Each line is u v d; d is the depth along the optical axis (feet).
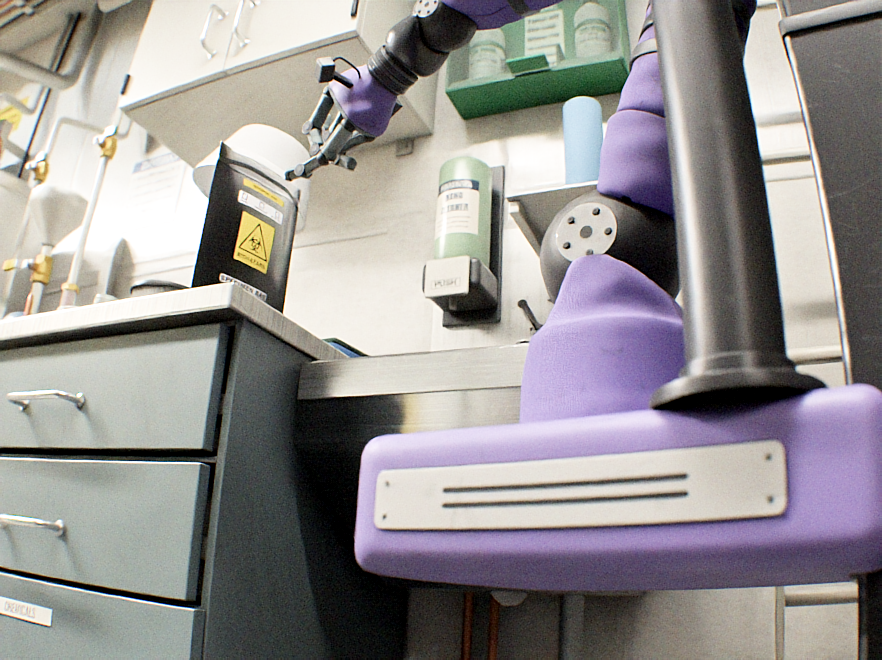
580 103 3.709
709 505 1.031
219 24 4.350
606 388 1.593
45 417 2.896
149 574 2.412
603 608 3.344
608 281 1.711
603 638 3.293
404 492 1.326
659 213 1.817
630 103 1.888
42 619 2.542
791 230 3.584
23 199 5.085
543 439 1.219
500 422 2.558
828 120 1.438
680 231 1.250
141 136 5.805
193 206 5.390
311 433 2.842
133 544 2.483
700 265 1.182
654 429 1.120
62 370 2.944
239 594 2.509
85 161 6.250
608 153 1.852
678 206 1.266
